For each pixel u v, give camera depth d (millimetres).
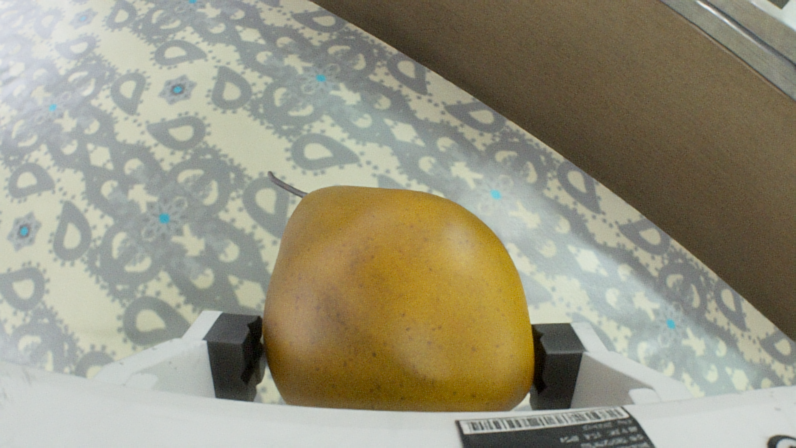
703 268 379
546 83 443
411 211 108
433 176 386
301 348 99
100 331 301
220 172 366
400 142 397
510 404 98
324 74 421
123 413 64
